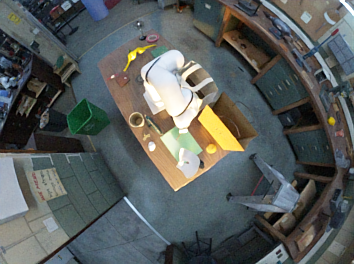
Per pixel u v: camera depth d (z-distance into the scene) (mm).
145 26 1912
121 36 1893
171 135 847
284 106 1321
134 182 1543
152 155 841
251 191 1483
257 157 1414
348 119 591
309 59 825
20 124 1172
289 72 939
